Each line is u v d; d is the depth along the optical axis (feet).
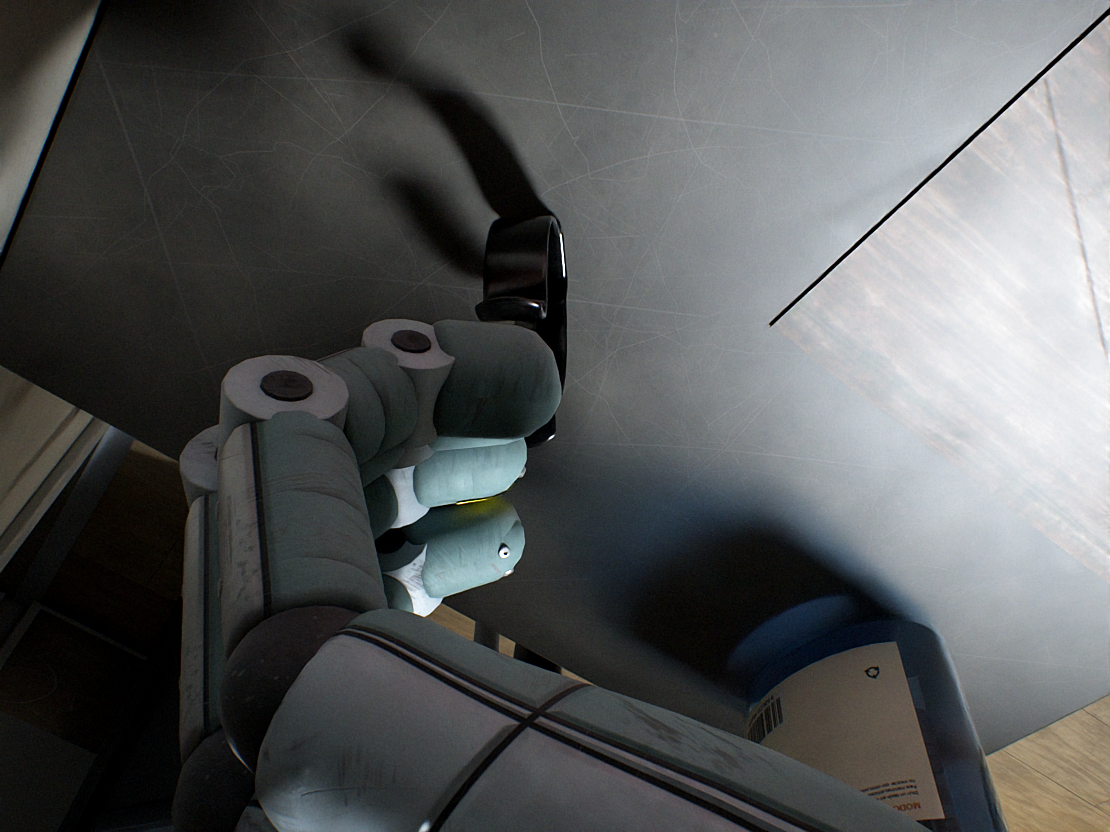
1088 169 0.832
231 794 0.319
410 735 0.255
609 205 0.891
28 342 1.043
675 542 1.162
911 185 0.857
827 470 1.073
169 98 0.857
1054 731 6.074
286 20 0.807
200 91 0.851
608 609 1.248
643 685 1.344
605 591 1.226
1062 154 0.826
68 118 0.876
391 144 0.870
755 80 0.810
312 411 0.385
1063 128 0.811
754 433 1.048
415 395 0.441
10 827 5.095
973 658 1.256
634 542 1.167
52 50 0.780
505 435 0.485
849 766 1.059
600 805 0.244
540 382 0.472
